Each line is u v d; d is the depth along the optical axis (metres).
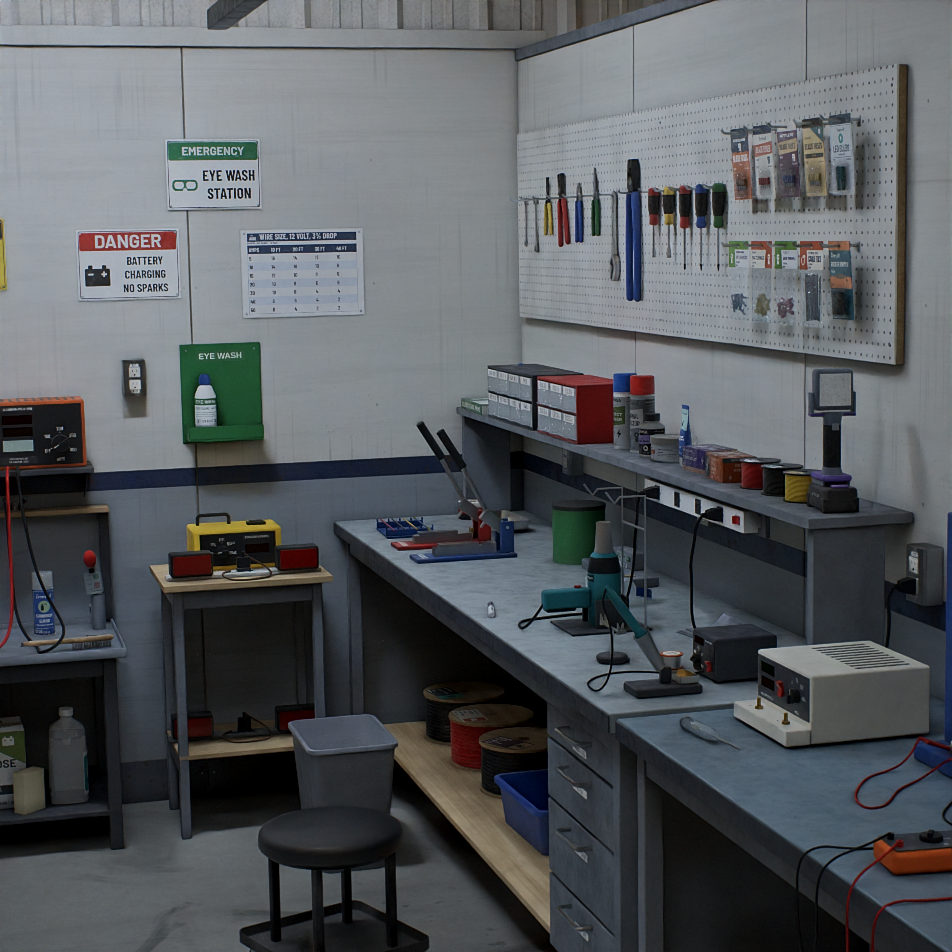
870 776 3.289
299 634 6.252
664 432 4.917
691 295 4.914
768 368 4.542
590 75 5.650
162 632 6.148
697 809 3.426
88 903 5.352
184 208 6.103
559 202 5.859
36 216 5.989
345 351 6.303
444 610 4.969
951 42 3.656
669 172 5.016
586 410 5.210
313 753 5.473
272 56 6.126
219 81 6.090
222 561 6.017
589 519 5.417
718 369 4.835
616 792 3.834
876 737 3.517
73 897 5.403
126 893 5.428
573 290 5.822
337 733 5.847
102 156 6.021
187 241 6.135
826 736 3.488
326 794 5.509
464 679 6.550
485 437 6.404
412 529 5.978
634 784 3.824
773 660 3.624
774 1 4.406
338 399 6.316
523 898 4.733
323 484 6.337
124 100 6.019
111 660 5.743
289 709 6.085
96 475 6.134
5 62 5.910
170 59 6.042
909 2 3.804
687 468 4.618
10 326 6.008
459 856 5.697
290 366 6.260
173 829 6.006
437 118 6.293
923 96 3.770
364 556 6.073
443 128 6.303
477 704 6.062
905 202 3.854
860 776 3.301
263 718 6.376
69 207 6.013
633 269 5.312
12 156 5.948
